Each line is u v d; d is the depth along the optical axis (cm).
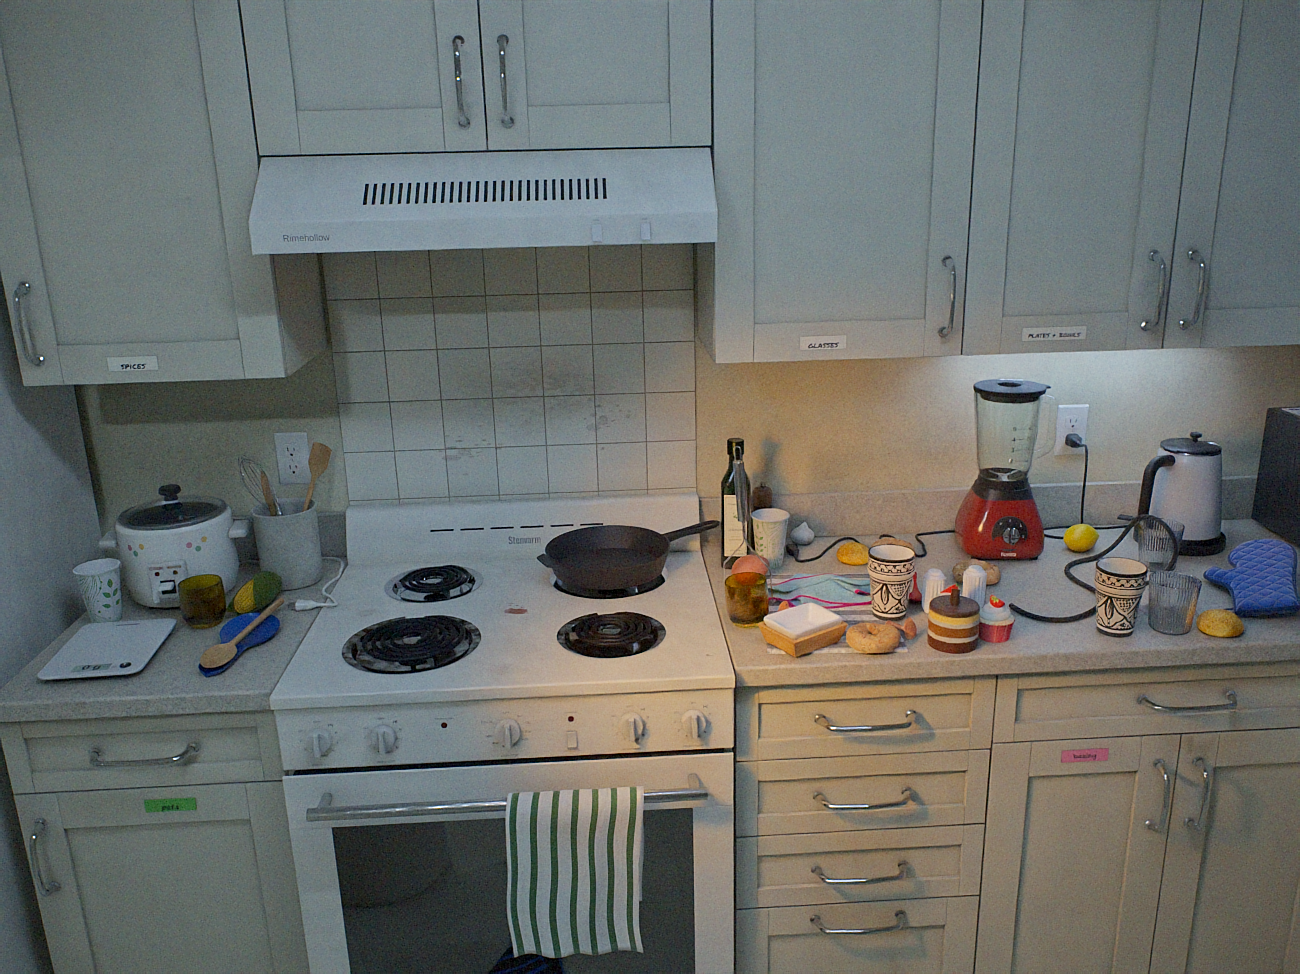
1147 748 193.4
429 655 185.3
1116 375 236.6
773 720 188.0
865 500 239.3
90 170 181.4
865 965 204.7
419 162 181.9
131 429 226.7
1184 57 186.2
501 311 223.6
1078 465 242.2
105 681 181.5
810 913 199.4
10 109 177.1
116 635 194.8
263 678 181.3
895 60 184.2
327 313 222.1
